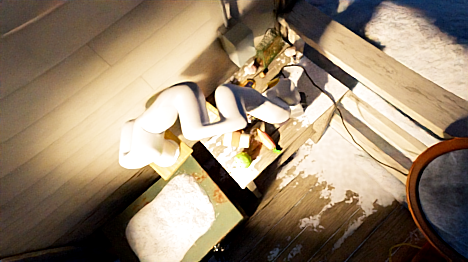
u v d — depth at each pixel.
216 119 1.180
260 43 1.194
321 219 1.734
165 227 1.262
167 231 1.256
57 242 1.336
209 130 0.736
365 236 1.668
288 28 1.218
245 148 1.164
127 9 0.729
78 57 0.739
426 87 0.999
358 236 1.673
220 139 1.197
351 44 1.107
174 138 1.216
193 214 1.257
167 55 0.953
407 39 1.454
